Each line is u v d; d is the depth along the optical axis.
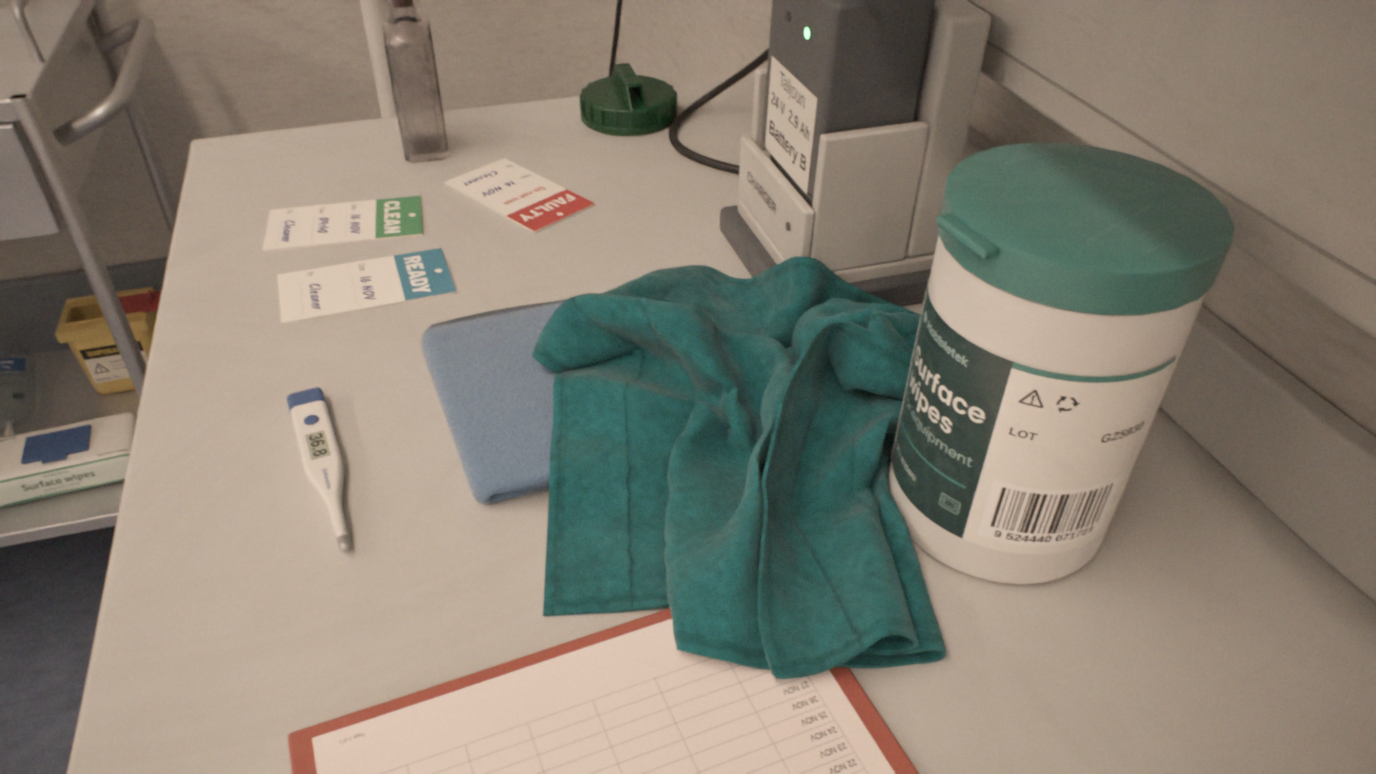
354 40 1.522
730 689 0.399
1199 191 0.382
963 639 0.423
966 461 0.412
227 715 0.396
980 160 0.404
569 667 0.408
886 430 0.481
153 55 1.456
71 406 1.494
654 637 0.420
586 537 0.468
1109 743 0.384
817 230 0.579
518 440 0.504
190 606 0.440
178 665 0.415
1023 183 0.388
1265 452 0.477
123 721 0.394
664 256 0.677
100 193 1.557
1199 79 0.422
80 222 1.066
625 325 0.526
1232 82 0.405
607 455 0.494
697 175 0.773
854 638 0.404
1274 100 0.388
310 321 0.616
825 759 0.375
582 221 0.716
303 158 0.799
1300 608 0.435
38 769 1.350
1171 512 0.482
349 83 1.560
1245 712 0.394
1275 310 0.478
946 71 0.538
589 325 0.543
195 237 0.699
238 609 0.439
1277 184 0.393
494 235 0.700
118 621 0.433
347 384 0.566
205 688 0.406
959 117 0.558
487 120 0.857
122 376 1.499
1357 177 0.361
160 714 0.397
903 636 0.415
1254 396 0.477
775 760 0.375
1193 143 0.431
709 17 1.208
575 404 0.510
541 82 1.645
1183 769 0.375
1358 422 0.446
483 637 0.426
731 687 0.400
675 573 0.431
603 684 0.402
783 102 0.597
